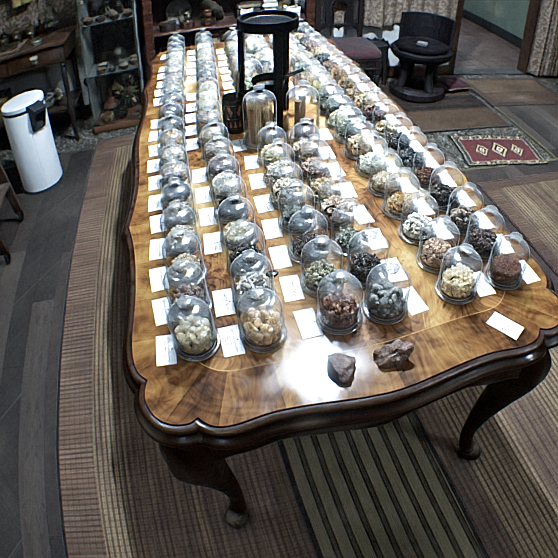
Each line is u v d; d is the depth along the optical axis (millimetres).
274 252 1117
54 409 1447
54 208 2382
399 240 1186
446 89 3935
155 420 750
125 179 2637
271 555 1183
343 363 861
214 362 864
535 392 1728
